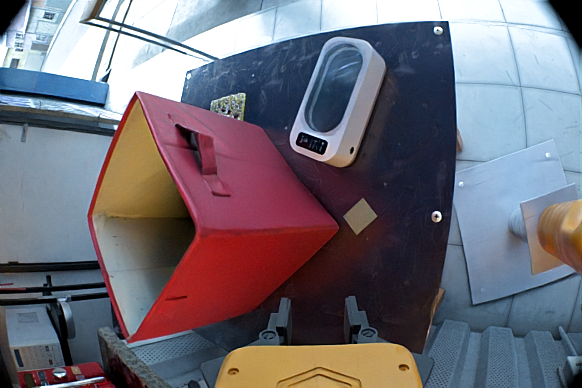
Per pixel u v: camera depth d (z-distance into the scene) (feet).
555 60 2.333
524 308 2.742
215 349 2.472
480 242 3.161
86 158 4.629
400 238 1.457
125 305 1.425
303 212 1.456
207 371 0.521
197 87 2.465
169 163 1.024
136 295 1.518
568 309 2.304
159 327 1.292
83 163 4.590
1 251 3.251
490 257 3.069
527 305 2.720
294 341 1.814
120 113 9.005
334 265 1.672
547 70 2.455
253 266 1.326
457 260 3.368
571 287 2.319
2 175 3.215
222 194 1.103
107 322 5.219
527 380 1.730
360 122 1.489
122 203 1.758
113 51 10.968
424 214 1.386
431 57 1.333
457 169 3.391
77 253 4.605
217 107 2.241
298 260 1.645
